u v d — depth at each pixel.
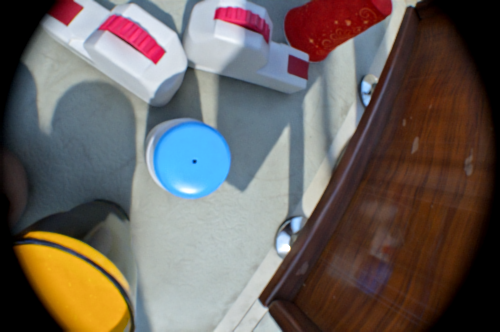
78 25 0.122
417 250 0.091
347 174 0.143
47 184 0.148
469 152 0.091
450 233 0.081
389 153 0.141
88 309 0.079
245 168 0.227
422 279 0.080
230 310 0.236
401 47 0.168
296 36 0.222
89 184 0.165
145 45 0.111
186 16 0.185
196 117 0.200
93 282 0.080
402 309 0.079
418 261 0.087
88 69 0.155
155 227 0.192
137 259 0.186
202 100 0.201
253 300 0.249
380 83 0.162
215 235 0.219
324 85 0.264
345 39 0.199
